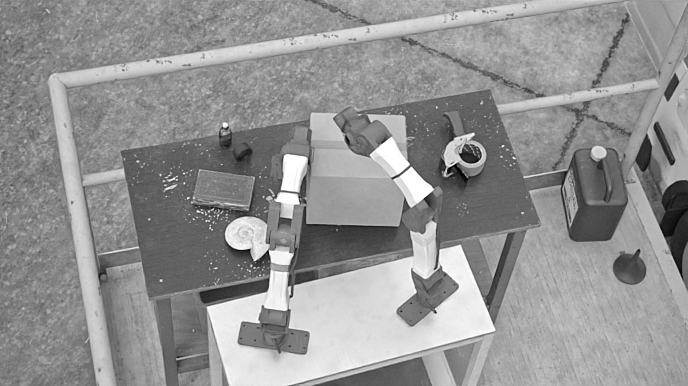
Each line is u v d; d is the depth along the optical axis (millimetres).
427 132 4125
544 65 6139
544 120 5965
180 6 6179
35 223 5486
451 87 6030
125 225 5512
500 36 6216
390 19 6226
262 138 4068
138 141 5747
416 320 3769
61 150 3613
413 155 4073
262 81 5973
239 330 3712
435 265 3665
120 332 4558
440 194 3474
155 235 3853
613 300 4765
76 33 6048
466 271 3880
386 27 3924
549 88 6067
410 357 3751
